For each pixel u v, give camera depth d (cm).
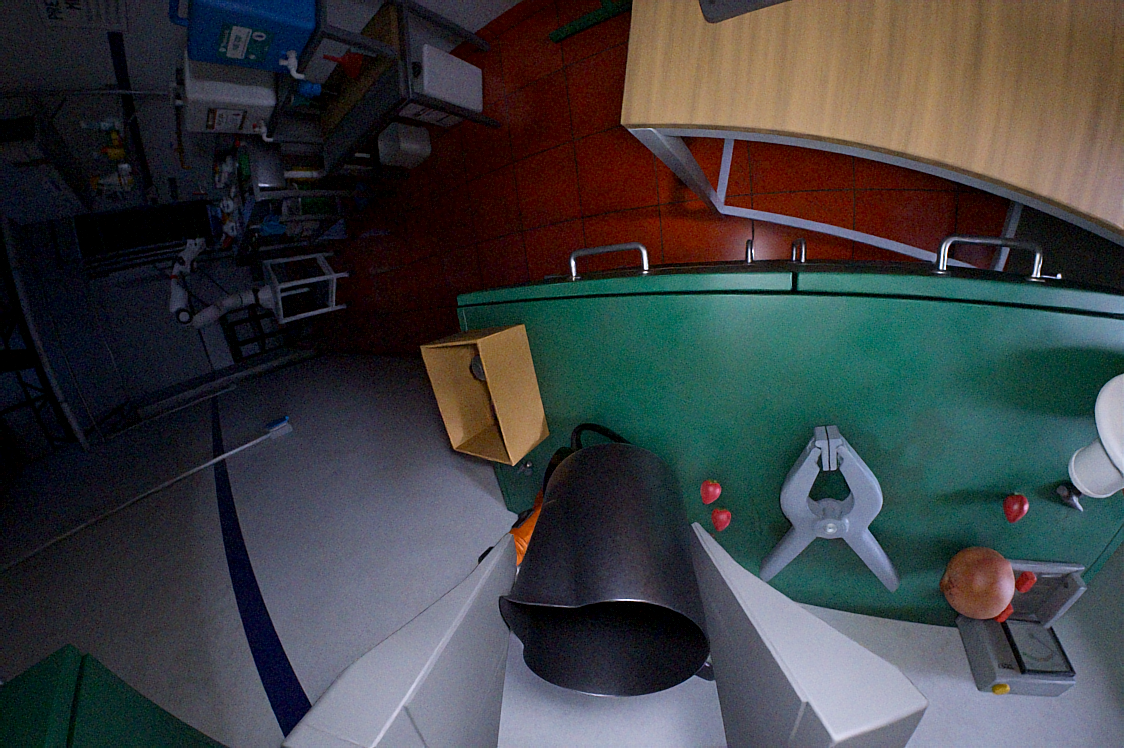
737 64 18.6
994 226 51.7
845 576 29.0
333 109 104.6
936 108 12.6
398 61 78.0
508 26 99.6
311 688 26.4
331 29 56.7
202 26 35.2
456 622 6.5
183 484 71.6
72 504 53.1
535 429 43.0
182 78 50.6
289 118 112.4
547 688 29.2
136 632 25.0
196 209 527.3
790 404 27.2
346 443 95.2
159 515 55.5
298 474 77.8
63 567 29.7
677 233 105.9
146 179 100.0
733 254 98.8
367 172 141.1
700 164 92.7
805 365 25.4
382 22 74.3
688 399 32.8
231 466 83.2
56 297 165.4
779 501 31.0
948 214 58.7
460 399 46.8
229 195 146.2
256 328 303.7
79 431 96.0
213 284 357.1
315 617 36.7
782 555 29.5
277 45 53.8
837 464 26.3
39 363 73.4
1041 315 12.8
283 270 354.3
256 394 177.2
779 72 17.4
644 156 100.6
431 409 116.6
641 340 33.2
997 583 14.8
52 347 166.7
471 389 48.6
